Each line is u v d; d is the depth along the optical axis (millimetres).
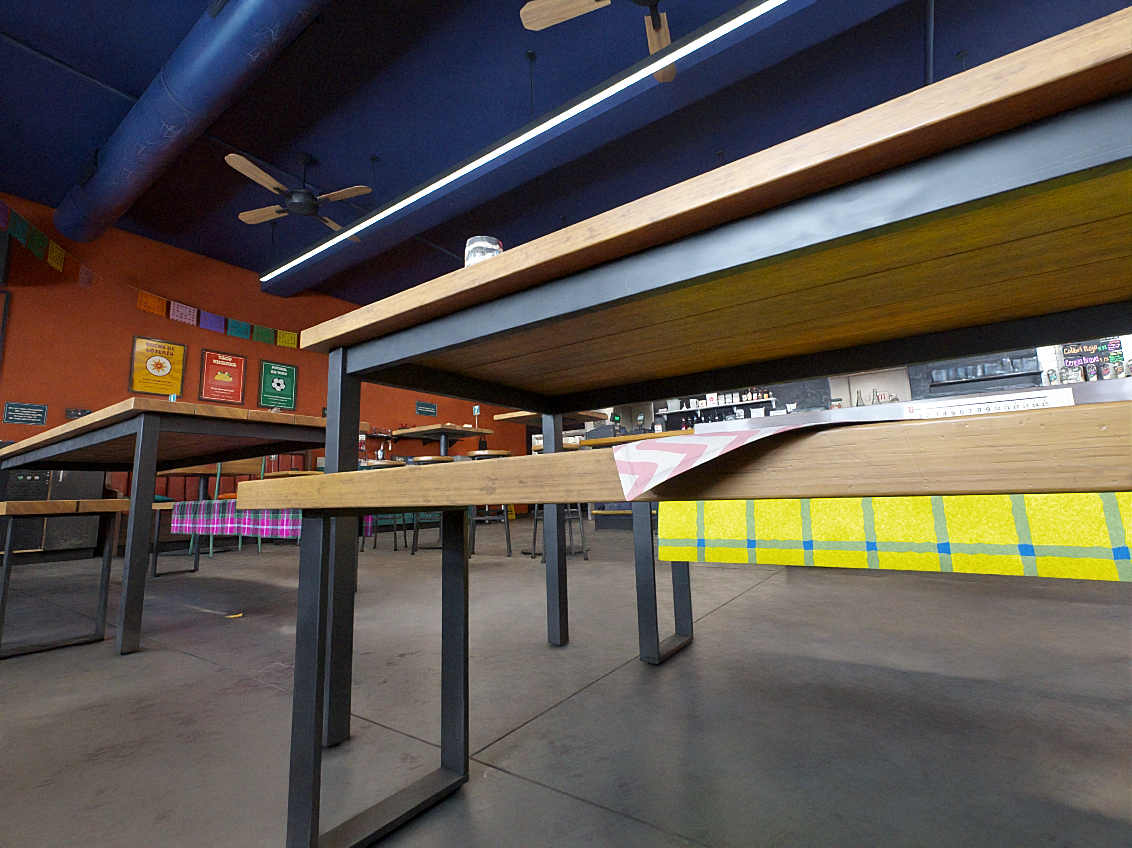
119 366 5171
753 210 547
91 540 4423
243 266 6217
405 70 3457
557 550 1456
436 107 3791
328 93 3630
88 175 3868
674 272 597
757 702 1012
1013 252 667
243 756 859
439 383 1175
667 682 1133
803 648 1343
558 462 379
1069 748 802
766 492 291
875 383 11045
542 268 671
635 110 3586
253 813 699
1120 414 212
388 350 901
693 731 898
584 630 1589
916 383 6312
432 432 4577
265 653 1450
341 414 955
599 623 1670
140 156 3544
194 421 1690
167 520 4897
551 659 1318
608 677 1175
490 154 3457
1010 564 826
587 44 3301
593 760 811
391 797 692
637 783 742
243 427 1810
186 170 4412
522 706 1028
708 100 3806
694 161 4504
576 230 627
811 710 968
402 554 3999
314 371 6861
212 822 682
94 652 1515
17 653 1489
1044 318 918
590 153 4356
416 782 727
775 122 4056
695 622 1644
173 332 5587
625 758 814
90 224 4353
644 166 4552
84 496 4418
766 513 1059
